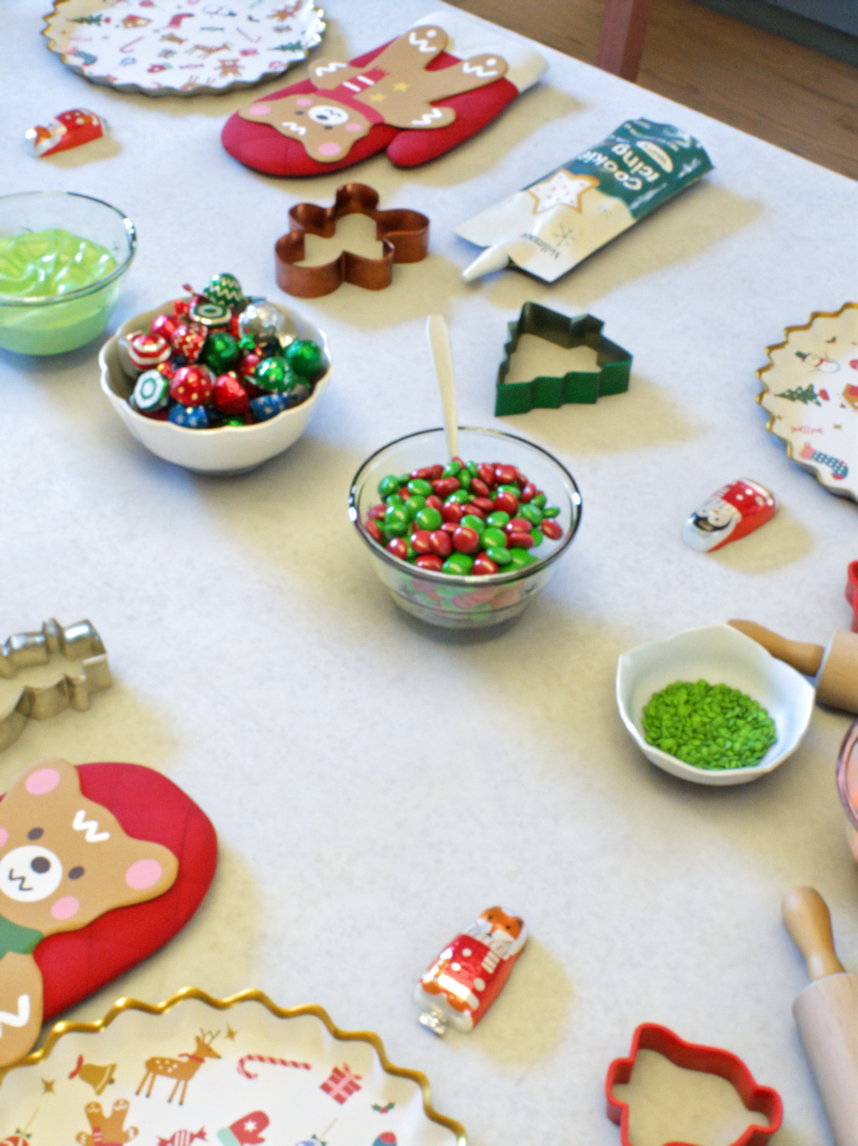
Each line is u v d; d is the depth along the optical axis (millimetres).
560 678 848
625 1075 680
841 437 996
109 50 1317
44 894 720
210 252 1116
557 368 1036
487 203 1172
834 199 1192
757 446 987
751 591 898
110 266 1010
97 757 801
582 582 899
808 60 2985
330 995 711
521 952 728
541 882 757
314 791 791
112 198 1160
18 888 723
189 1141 661
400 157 1188
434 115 1221
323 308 1074
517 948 722
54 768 769
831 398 1023
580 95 1290
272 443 911
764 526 937
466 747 813
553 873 761
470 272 1084
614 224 1129
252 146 1183
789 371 1041
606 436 989
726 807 792
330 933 734
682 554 918
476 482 853
